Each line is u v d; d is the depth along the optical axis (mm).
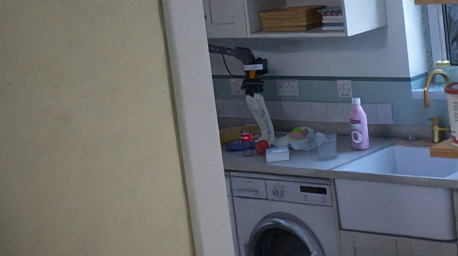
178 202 1305
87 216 1206
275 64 5965
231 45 6143
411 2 5440
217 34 5763
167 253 1292
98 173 1217
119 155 1239
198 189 1309
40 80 1160
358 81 5636
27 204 1148
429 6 5530
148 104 1271
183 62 1291
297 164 5218
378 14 5411
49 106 1169
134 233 1255
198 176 1309
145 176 1267
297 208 5272
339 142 5569
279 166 5233
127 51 1248
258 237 5410
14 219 1136
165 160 1290
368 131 5629
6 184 1129
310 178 5188
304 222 5265
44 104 1164
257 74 5790
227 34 5719
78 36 1197
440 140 5312
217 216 1332
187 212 1316
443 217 4722
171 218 1297
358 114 5332
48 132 1168
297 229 5236
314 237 5222
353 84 5660
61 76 1180
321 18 5562
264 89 6046
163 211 1288
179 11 1287
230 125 6228
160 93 1284
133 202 1254
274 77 5986
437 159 5246
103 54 1223
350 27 5249
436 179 4686
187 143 1298
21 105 1143
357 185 4983
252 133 5978
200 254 1316
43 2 1163
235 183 5495
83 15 1202
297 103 5907
